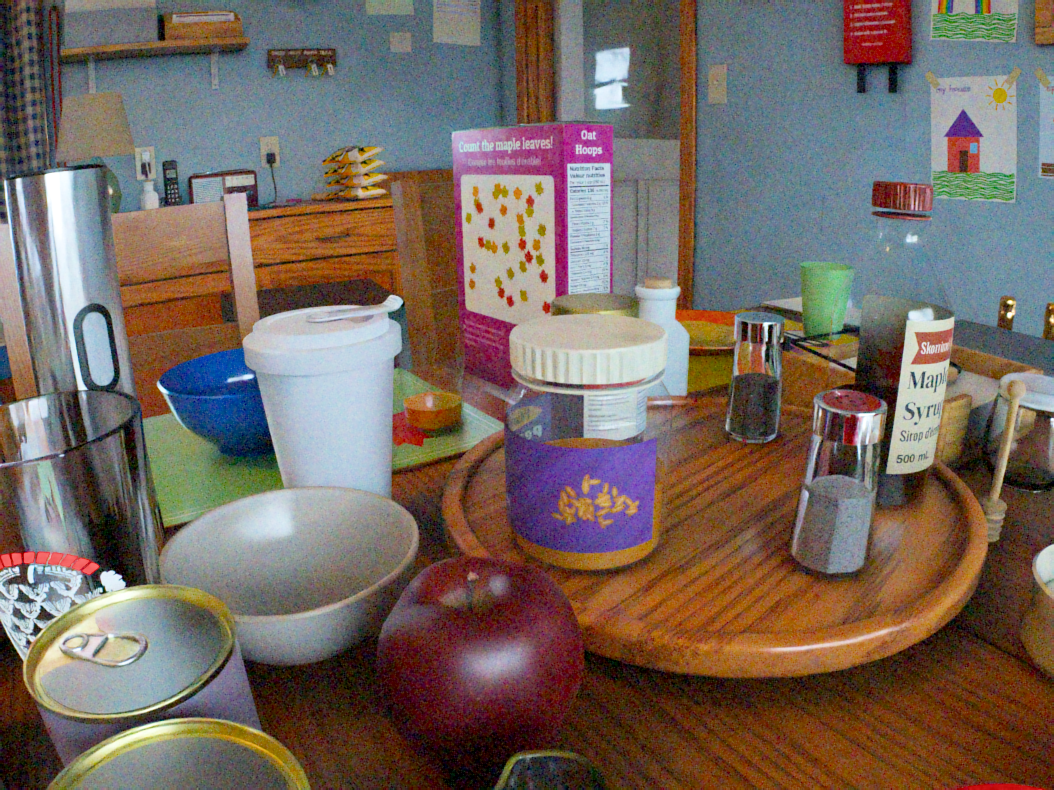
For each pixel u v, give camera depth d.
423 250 1.178
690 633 0.304
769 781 0.266
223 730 0.184
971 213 1.459
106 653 0.213
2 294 0.838
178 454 0.594
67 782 0.158
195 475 0.552
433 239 2.932
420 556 0.447
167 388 0.583
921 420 0.391
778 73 1.823
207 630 0.228
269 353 0.389
